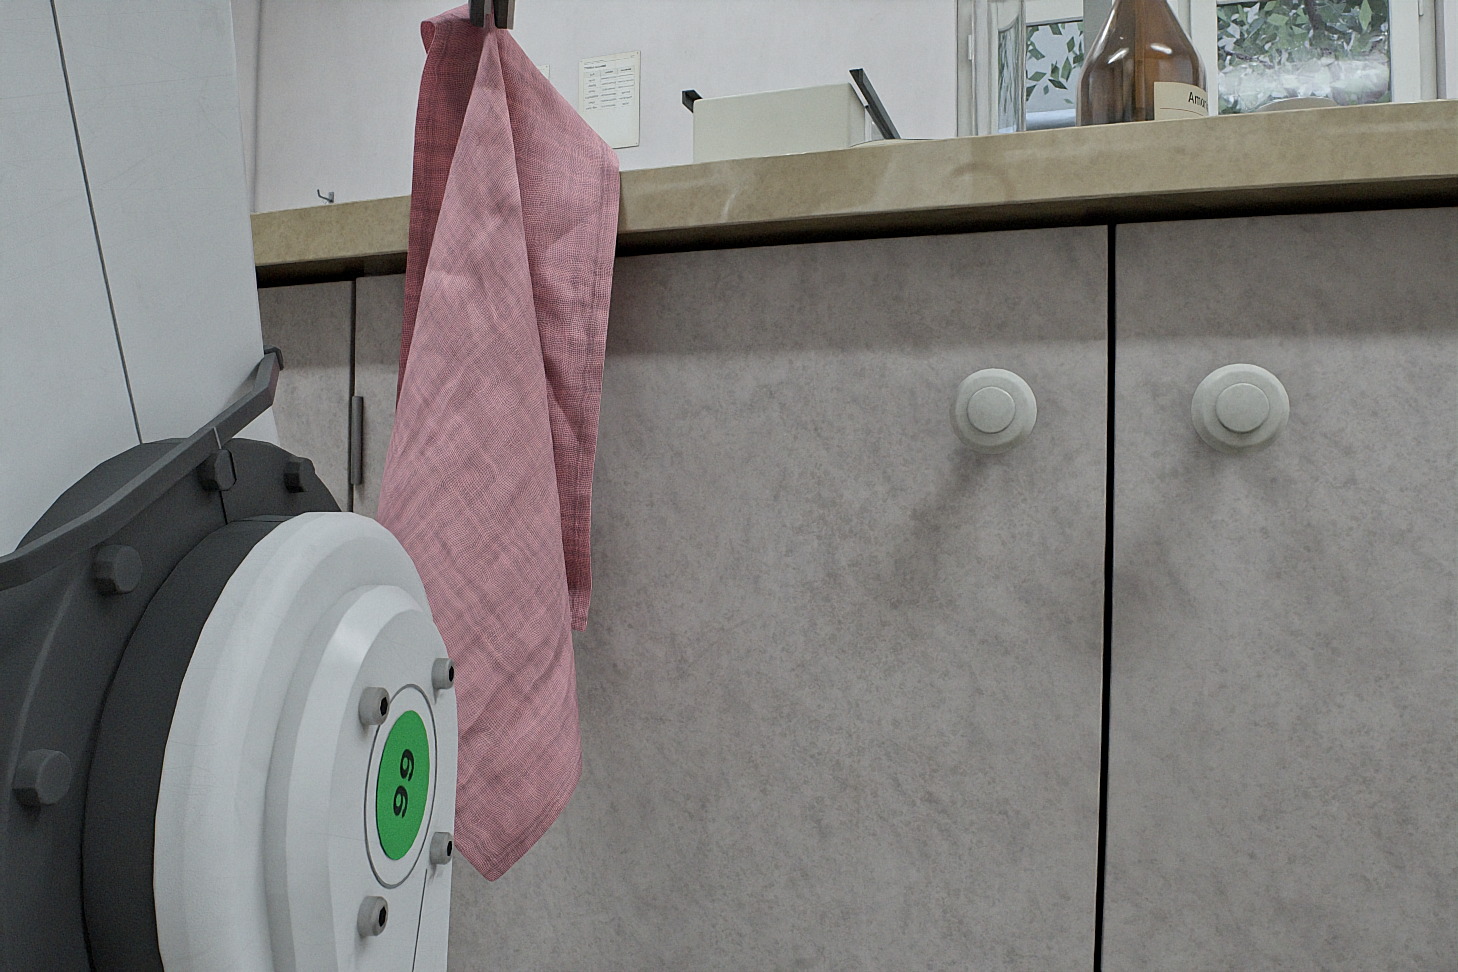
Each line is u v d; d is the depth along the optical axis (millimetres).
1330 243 386
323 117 3465
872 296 448
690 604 478
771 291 464
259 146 3564
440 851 219
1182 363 405
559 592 438
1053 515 422
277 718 169
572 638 500
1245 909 397
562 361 453
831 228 455
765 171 444
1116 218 428
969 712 434
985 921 432
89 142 172
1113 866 414
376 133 3386
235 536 186
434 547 418
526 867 509
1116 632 414
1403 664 378
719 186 451
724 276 472
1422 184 365
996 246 430
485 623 417
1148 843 409
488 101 441
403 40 3349
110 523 155
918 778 442
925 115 2759
